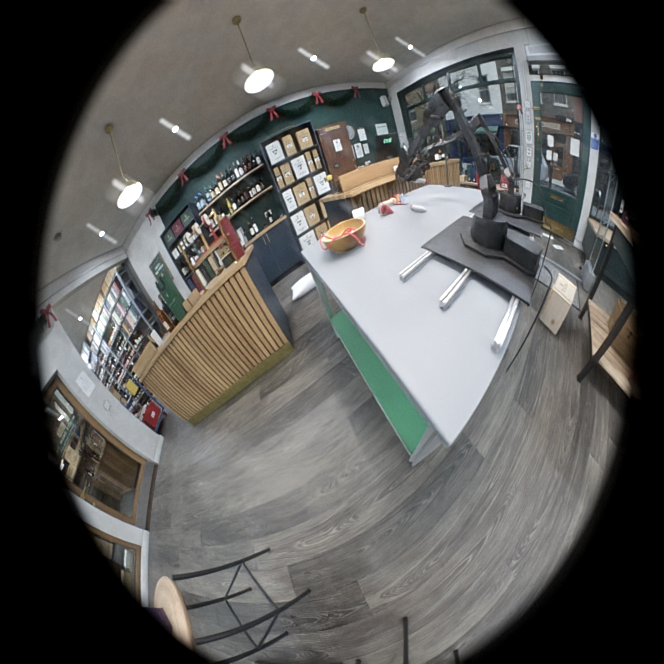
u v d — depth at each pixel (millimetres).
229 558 384
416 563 289
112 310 1149
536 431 309
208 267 2371
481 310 262
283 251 2825
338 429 927
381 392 763
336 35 768
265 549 449
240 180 2148
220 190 2152
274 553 450
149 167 825
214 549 405
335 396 1096
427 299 354
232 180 2191
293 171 2624
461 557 207
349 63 1399
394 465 668
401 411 658
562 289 363
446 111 255
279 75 1215
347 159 2572
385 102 2390
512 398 513
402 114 2552
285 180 2389
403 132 2871
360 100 2356
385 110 2633
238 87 1013
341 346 1386
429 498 480
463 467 487
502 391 578
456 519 345
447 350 254
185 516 545
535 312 651
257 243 2540
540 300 656
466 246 375
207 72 501
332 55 1143
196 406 1257
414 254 502
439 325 295
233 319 1164
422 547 332
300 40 730
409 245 554
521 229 338
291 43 733
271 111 1801
